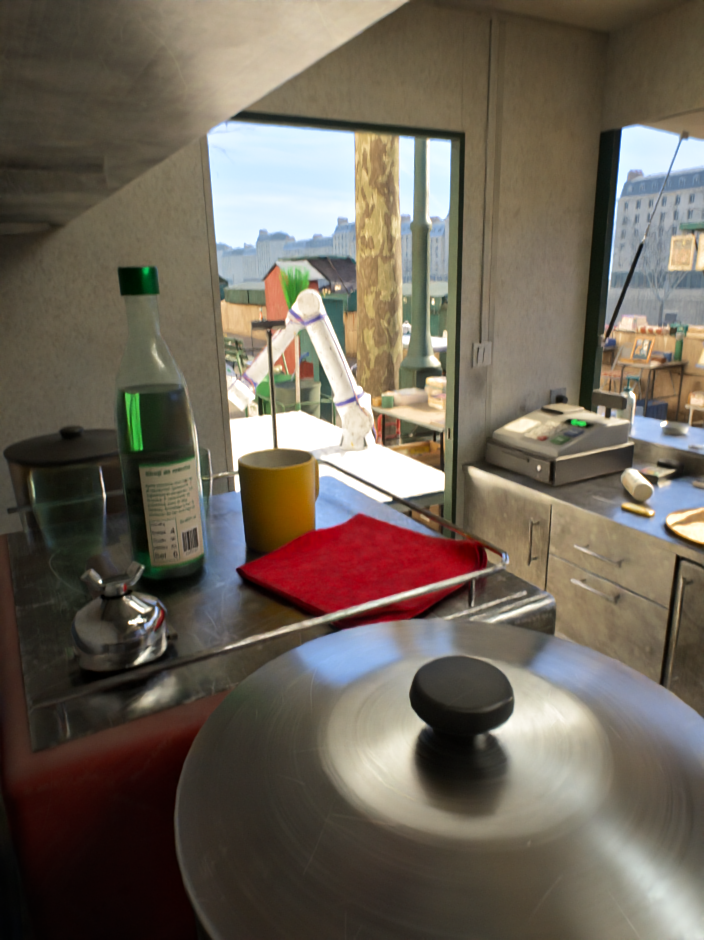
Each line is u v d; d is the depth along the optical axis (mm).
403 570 621
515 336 2497
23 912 770
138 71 355
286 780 253
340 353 3132
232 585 619
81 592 612
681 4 2110
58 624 556
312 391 5339
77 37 303
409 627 372
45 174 665
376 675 311
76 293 1394
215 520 785
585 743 263
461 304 2340
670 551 1767
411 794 239
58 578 642
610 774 248
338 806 237
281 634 478
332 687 306
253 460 720
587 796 237
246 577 622
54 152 573
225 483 1665
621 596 1954
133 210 1408
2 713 452
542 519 2197
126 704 449
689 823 233
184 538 622
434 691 259
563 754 257
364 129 2002
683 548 1730
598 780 244
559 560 2158
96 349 1440
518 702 288
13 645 529
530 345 2545
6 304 1337
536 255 2450
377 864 216
